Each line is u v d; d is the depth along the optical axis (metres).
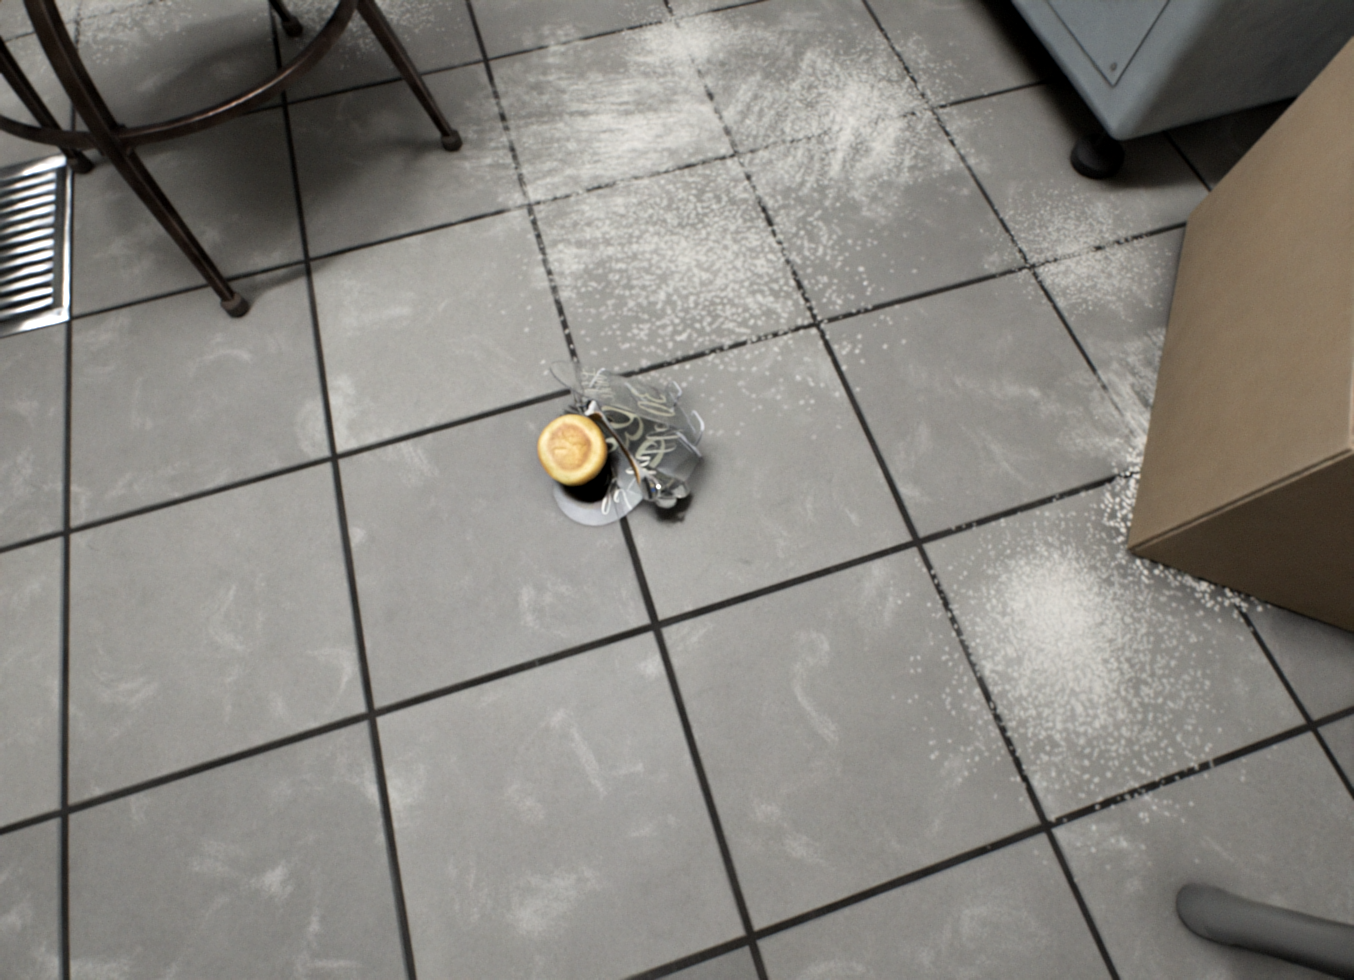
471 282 0.826
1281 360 0.567
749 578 0.695
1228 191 0.772
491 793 0.622
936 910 0.587
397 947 0.578
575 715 0.646
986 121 0.922
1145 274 0.830
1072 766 0.629
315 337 0.801
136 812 0.616
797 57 0.967
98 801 0.621
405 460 0.742
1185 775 0.627
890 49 0.973
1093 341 0.795
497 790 0.622
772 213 0.864
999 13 1.001
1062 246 0.845
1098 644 0.669
